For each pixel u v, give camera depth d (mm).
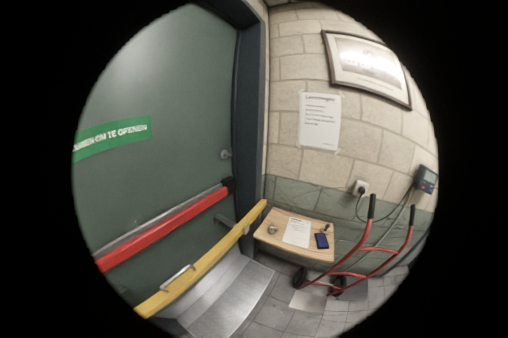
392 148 247
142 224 211
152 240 203
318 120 444
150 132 213
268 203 778
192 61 221
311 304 395
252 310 418
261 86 412
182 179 359
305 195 610
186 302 309
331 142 445
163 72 162
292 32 255
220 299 488
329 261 321
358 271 465
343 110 357
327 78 329
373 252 376
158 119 224
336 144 434
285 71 418
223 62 334
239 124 519
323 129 446
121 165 148
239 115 501
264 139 591
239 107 485
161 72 156
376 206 363
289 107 497
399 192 248
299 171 590
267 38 325
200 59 240
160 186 279
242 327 241
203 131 397
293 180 626
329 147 459
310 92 408
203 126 389
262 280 727
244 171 600
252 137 507
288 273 787
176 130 293
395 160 247
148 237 192
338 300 325
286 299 507
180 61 185
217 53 281
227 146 548
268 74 459
